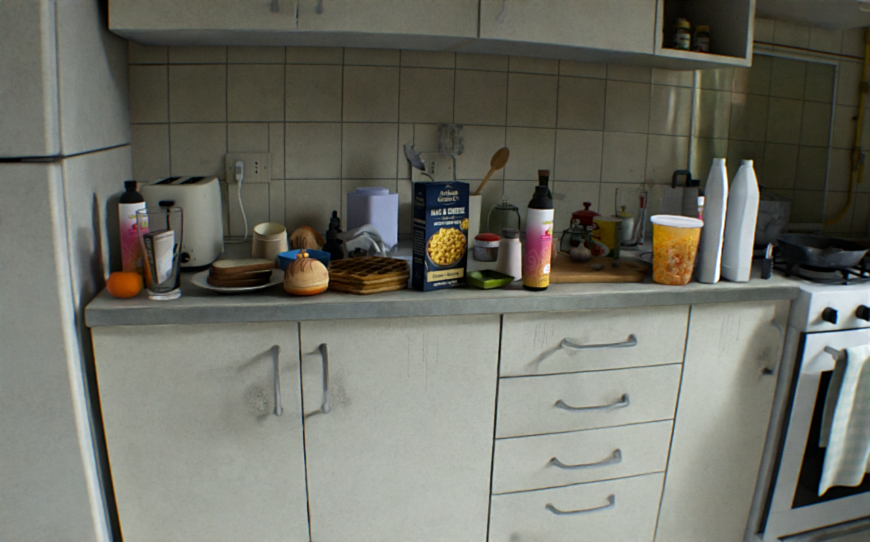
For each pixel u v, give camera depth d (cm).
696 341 146.6
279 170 172.4
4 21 95.0
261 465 128.9
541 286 134.0
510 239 139.7
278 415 123.8
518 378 137.7
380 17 137.8
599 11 148.6
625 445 148.7
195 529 128.8
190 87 161.8
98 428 123.8
